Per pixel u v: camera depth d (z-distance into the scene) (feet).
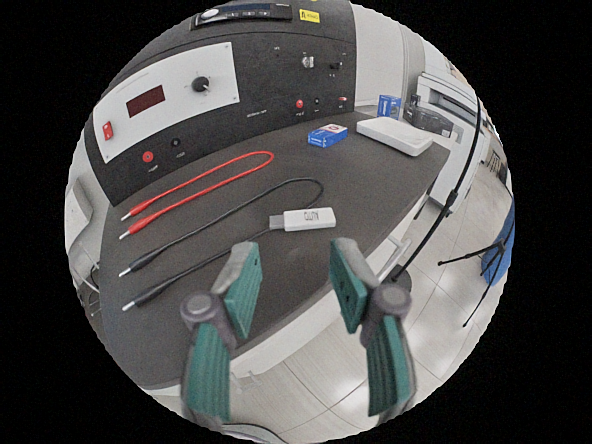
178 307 0.371
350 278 0.213
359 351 2.190
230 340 0.189
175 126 0.727
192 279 0.428
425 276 2.885
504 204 4.007
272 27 0.632
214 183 0.727
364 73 2.181
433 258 3.124
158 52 0.407
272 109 1.007
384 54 2.103
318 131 0.908
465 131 2.381
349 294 0.215
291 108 1.079
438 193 3.796
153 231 0.557
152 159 0.738
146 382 0.200
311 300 0.403
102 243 0.523
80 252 1.053
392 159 0.800
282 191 0.654
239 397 1.751
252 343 0.347
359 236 0.496
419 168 0.745
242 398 1.742
